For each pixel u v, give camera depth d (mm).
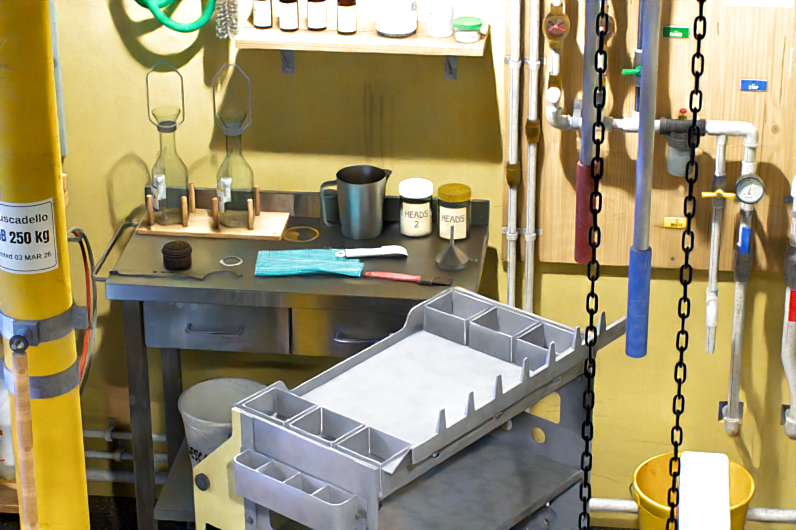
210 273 4821
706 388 5251
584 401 3003
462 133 5050
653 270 5136
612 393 5291
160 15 4929
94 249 5308
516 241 5130
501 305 4293
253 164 5154
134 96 5119
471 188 5107
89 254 5229
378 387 4105
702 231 5057
